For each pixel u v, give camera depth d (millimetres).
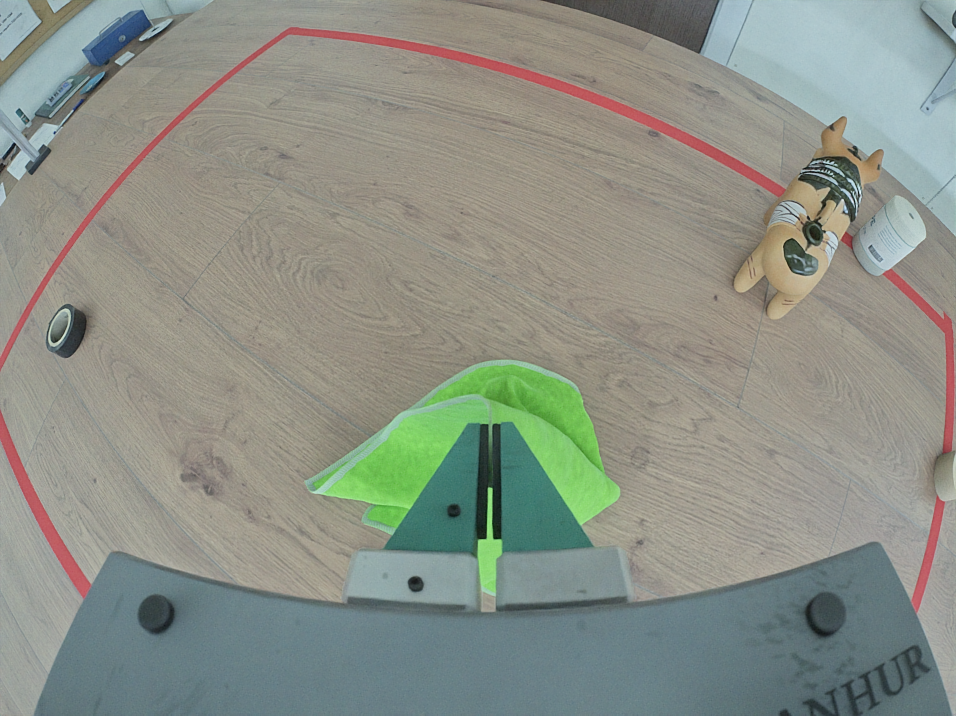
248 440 252
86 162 393
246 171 342
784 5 416
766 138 349
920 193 488
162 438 253
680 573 215
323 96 379
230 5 550
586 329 273
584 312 277
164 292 298
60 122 722
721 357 263
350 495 224
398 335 275
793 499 224
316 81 392
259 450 250
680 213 307
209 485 241
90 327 290
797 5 398
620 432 248
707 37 581
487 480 87
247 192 332
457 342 272
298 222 314
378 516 223
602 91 368
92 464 245
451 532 71
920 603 173
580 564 61
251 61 430
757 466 234
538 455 146
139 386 268
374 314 281
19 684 152
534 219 306
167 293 297
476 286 286
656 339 269
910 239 224
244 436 253
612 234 300
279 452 249
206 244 313
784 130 357
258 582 219
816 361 258
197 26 528
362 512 235
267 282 295
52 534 221
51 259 330
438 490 81
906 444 227
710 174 325
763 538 217
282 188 330
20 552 210
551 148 334
